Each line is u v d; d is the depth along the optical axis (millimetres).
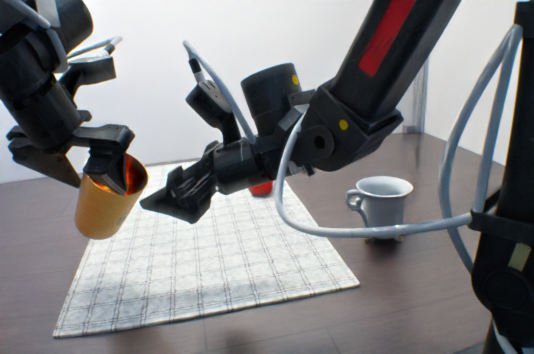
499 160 886
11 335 439
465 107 237
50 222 750
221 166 418
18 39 312
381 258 556
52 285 543
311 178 879
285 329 435
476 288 283
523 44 219
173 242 634
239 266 554
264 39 1025
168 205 429
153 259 589
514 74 794
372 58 295
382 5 275
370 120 315
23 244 666
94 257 605
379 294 481
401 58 279
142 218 730
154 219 722
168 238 648
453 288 478
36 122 349
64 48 350
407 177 844
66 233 700
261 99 387
